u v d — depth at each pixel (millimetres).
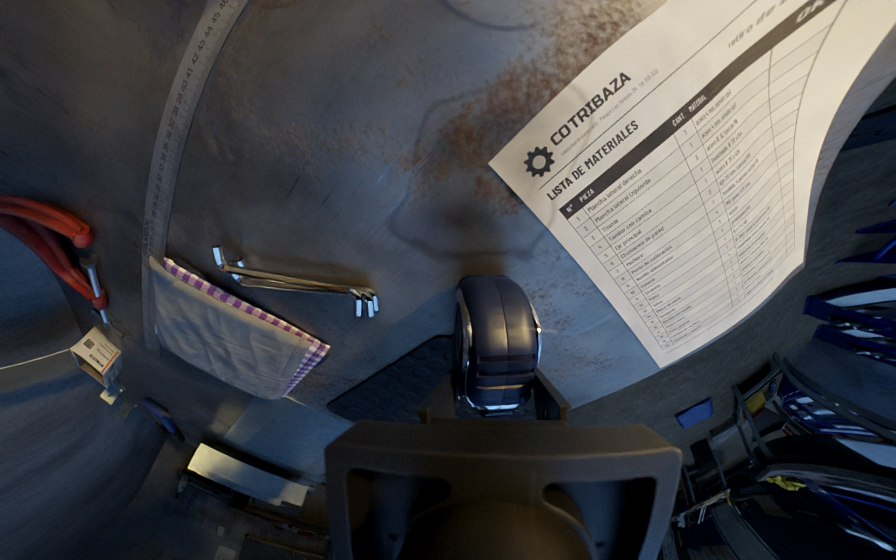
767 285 176
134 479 1311
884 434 1005
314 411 354
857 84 90
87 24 93
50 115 120
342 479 67
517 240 174
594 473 55
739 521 4625
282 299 222
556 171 144
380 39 111
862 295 994
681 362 1562
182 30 95
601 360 247
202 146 143
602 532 63
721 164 127
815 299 1095
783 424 1475
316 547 2602
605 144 132
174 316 224
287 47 112
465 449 65
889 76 89
